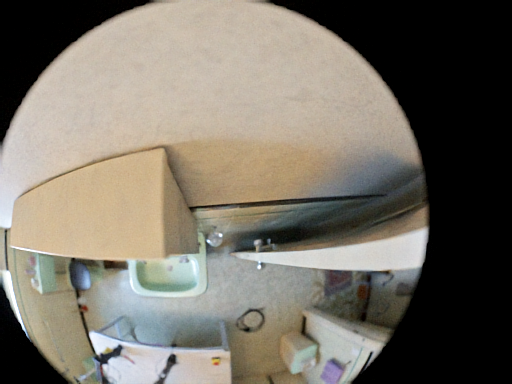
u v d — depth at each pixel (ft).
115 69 0.291
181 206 1.298
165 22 0.168
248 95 0.495
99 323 5.706
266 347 5.490
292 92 0.449
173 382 3.031
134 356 3.271
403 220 0.693
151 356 3.311
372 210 2.494
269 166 1.080
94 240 0.645
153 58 0.298
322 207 2.452
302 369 3.170
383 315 3.293
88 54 0.176
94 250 0.634
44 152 0.501
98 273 6.080
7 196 0.624
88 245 0.639
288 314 5.862
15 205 0.713
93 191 0.700
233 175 1.198
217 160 0.977
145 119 0.570
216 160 0.976
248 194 1.641
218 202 1.828
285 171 1.159
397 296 2.608
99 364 1.928
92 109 0.420
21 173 0.518
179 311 6.028
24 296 2.138
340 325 3.154
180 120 0.615
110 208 0.678
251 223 3.326
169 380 3.053
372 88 0.231
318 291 6.027
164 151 0.745
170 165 0.978
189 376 3.132
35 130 0.327
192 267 4.305
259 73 0.385
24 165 0.476
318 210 2.685
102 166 0.731
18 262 2.397
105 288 6.188
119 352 2.992
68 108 0.350
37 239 0.641
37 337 1.671
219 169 1.093
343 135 0.647
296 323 5.717
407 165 0.679
